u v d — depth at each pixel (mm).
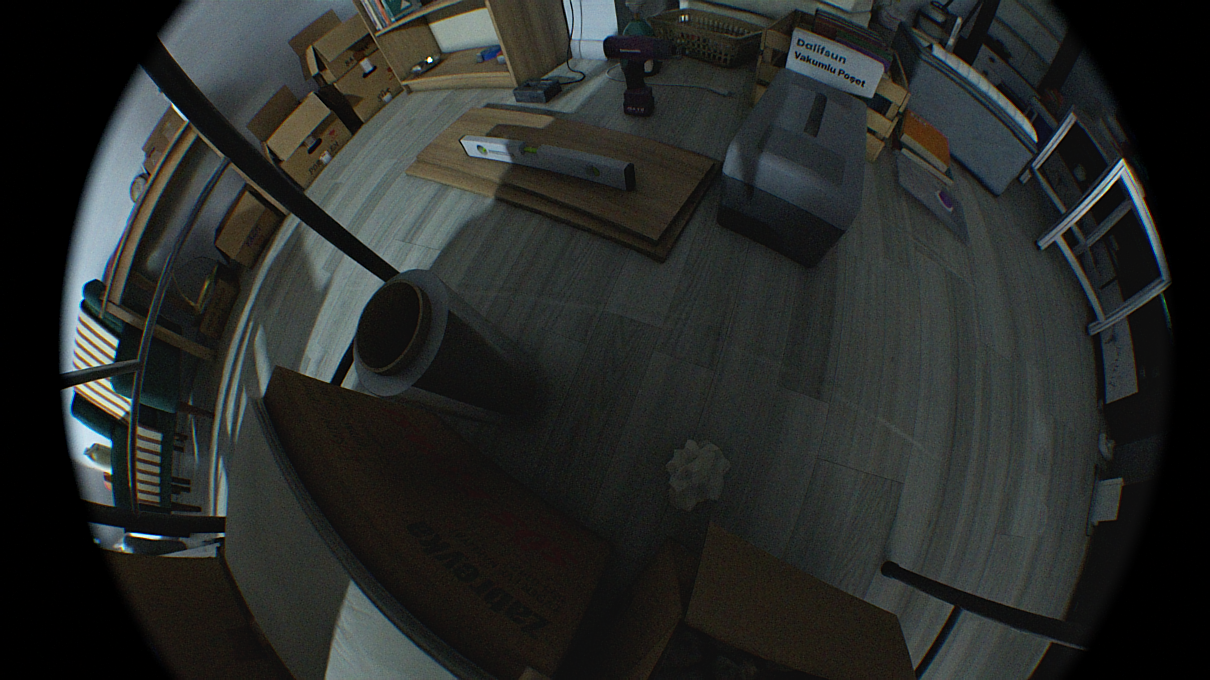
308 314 602
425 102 881
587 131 608
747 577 221
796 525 371
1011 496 279
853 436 397
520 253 555
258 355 602
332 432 199
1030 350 358
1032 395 327
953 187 526
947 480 339
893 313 446
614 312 498
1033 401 322
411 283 226
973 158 484
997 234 466
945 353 408
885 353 427
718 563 228
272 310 648
